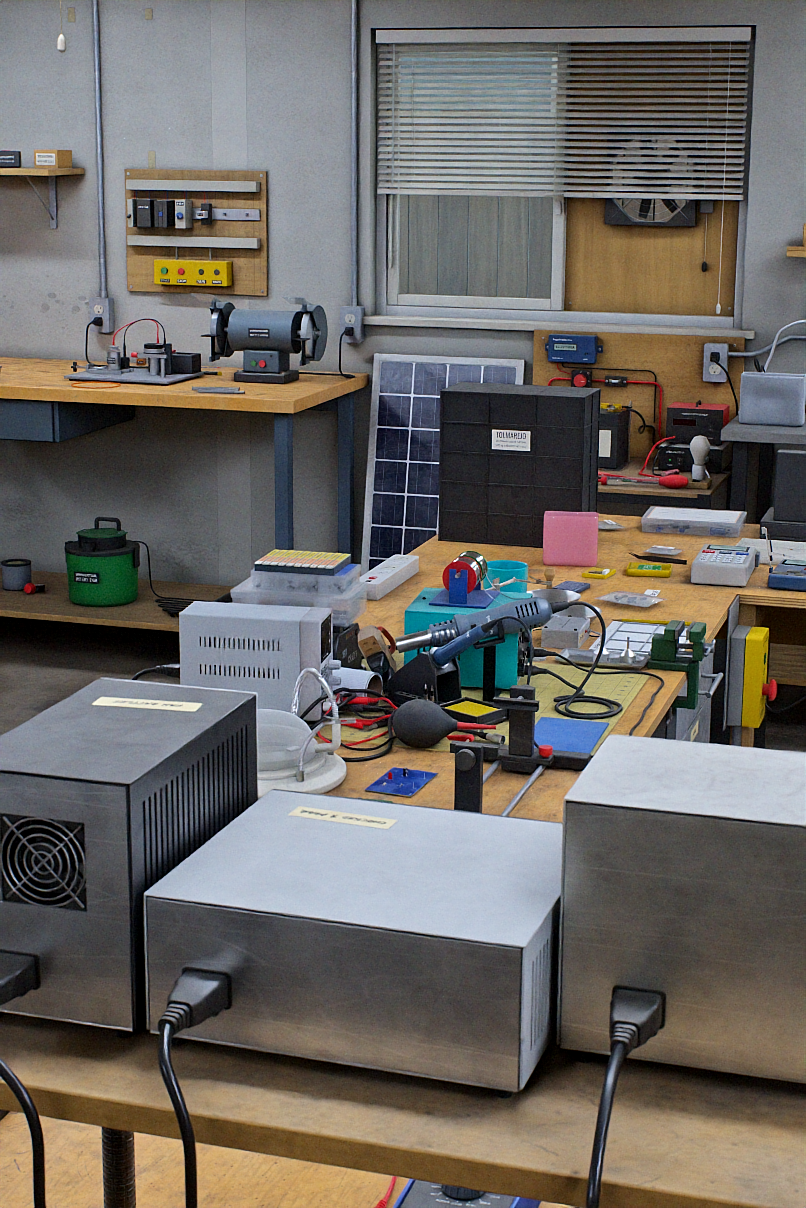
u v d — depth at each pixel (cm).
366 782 257.1
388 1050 111.4
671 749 119.7
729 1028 110.8
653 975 111.5
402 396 632.4
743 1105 110.2
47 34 646.7
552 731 277.6
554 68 603.3
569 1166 103.6
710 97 597.5
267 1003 113.2
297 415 650.1
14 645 658.6
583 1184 102.7
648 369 608.1
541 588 366.8
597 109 608.5
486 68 609.6
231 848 121.5
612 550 400.6
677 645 312.3
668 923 110.5
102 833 113.9
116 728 123.1
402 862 119.4
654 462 586.4
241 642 279.5
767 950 109.1
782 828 107.3
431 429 630.0
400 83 618.6
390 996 110.6
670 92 593.6
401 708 269.7
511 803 244.4
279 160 632.5
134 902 114.6
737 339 597.9
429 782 257.3
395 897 113.9
